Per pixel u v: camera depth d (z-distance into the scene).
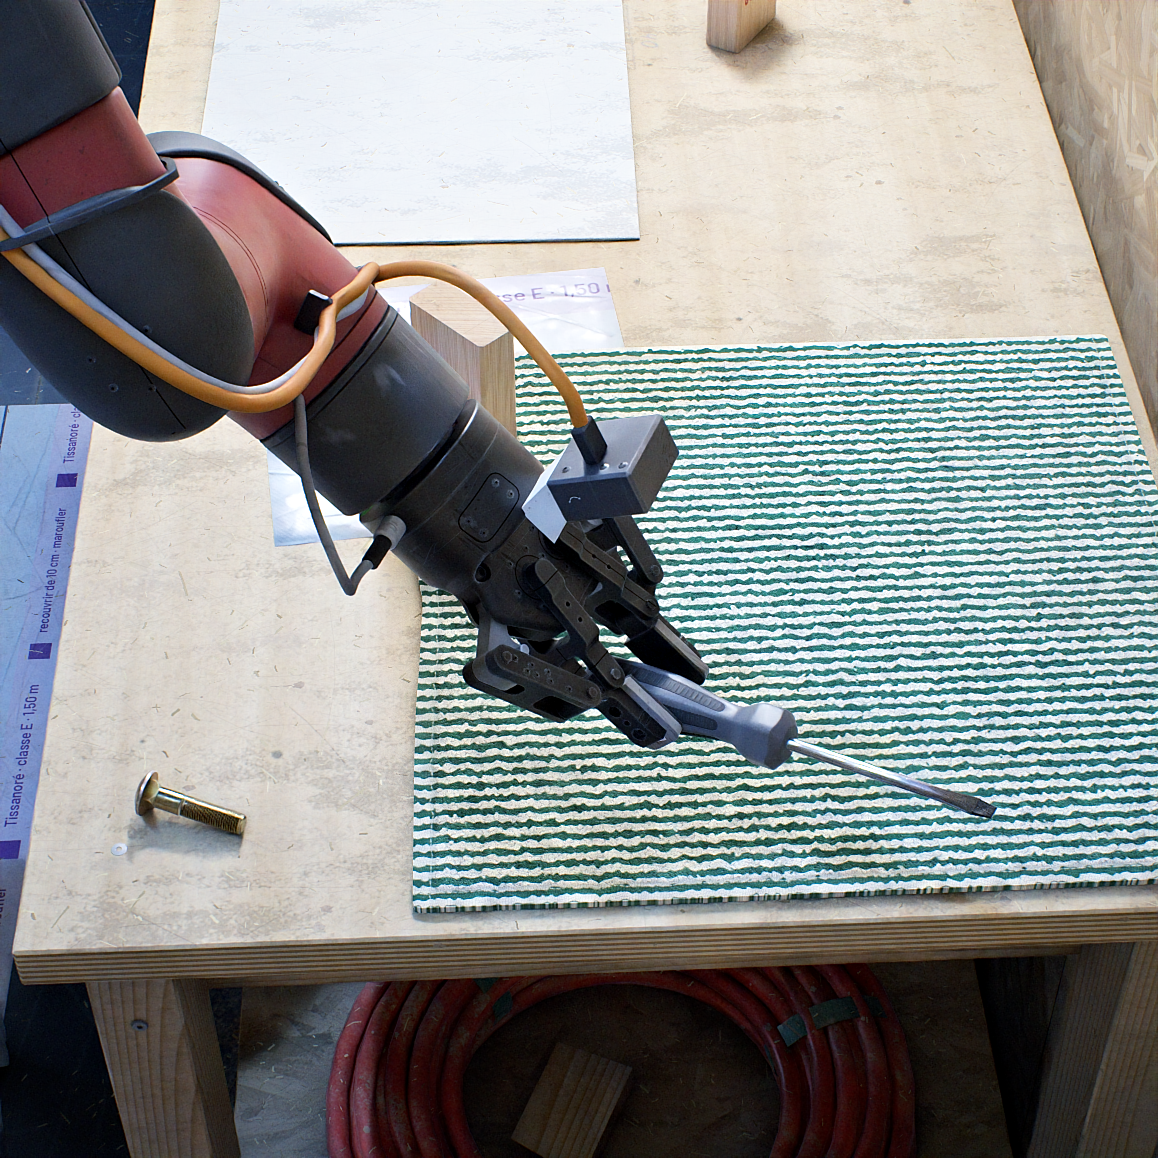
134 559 1.296
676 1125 1.730
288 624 1.261
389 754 1.197
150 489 1.336
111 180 0.830
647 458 0.985
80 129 0.821
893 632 1.250
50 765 1.192
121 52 3.097
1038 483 1.331
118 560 1.295
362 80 1.621
